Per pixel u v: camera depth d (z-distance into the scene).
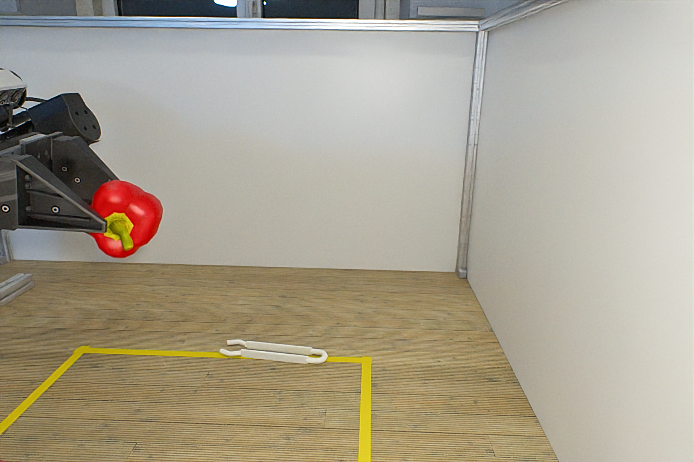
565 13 0.593
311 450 0.591
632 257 0.433
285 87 1.033
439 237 1.120
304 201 1.106
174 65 1.028
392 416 0.652
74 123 0.657
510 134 0.804
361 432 0.621
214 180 1.100
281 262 1.153
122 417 0.642
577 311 0.540
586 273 0.520
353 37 0.998
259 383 0.718
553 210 0.615
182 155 1.085
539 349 0.650
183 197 1.114
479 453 0.590
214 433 0.616
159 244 1.151
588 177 0.521
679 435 0.364
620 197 0.456
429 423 0.640
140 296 0.993
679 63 0.375
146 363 0.763
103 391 0.694
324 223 1.120
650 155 0.410
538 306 0.658
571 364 0.551
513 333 0.762
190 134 1.071
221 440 0.604
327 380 0.727
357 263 1.146
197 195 1.112
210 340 0.832
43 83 1.050
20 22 0.995
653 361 0.398
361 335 0.856
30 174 0.455
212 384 0.714
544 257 0.641
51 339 0.827
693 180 0.356
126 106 1.058
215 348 0.808
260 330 0.867
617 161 0.463
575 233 0.550
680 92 0.373
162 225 1.137
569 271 0.563
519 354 0.731
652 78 0.410
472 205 1.068
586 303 0.519
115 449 0.587
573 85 0.565
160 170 1.097
